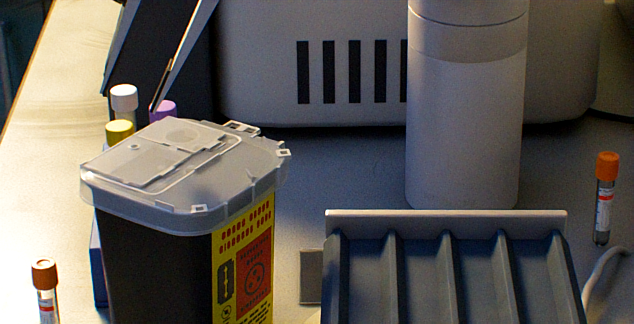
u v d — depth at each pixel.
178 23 1.258
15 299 1.096
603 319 1.066
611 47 1.488
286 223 1.189
